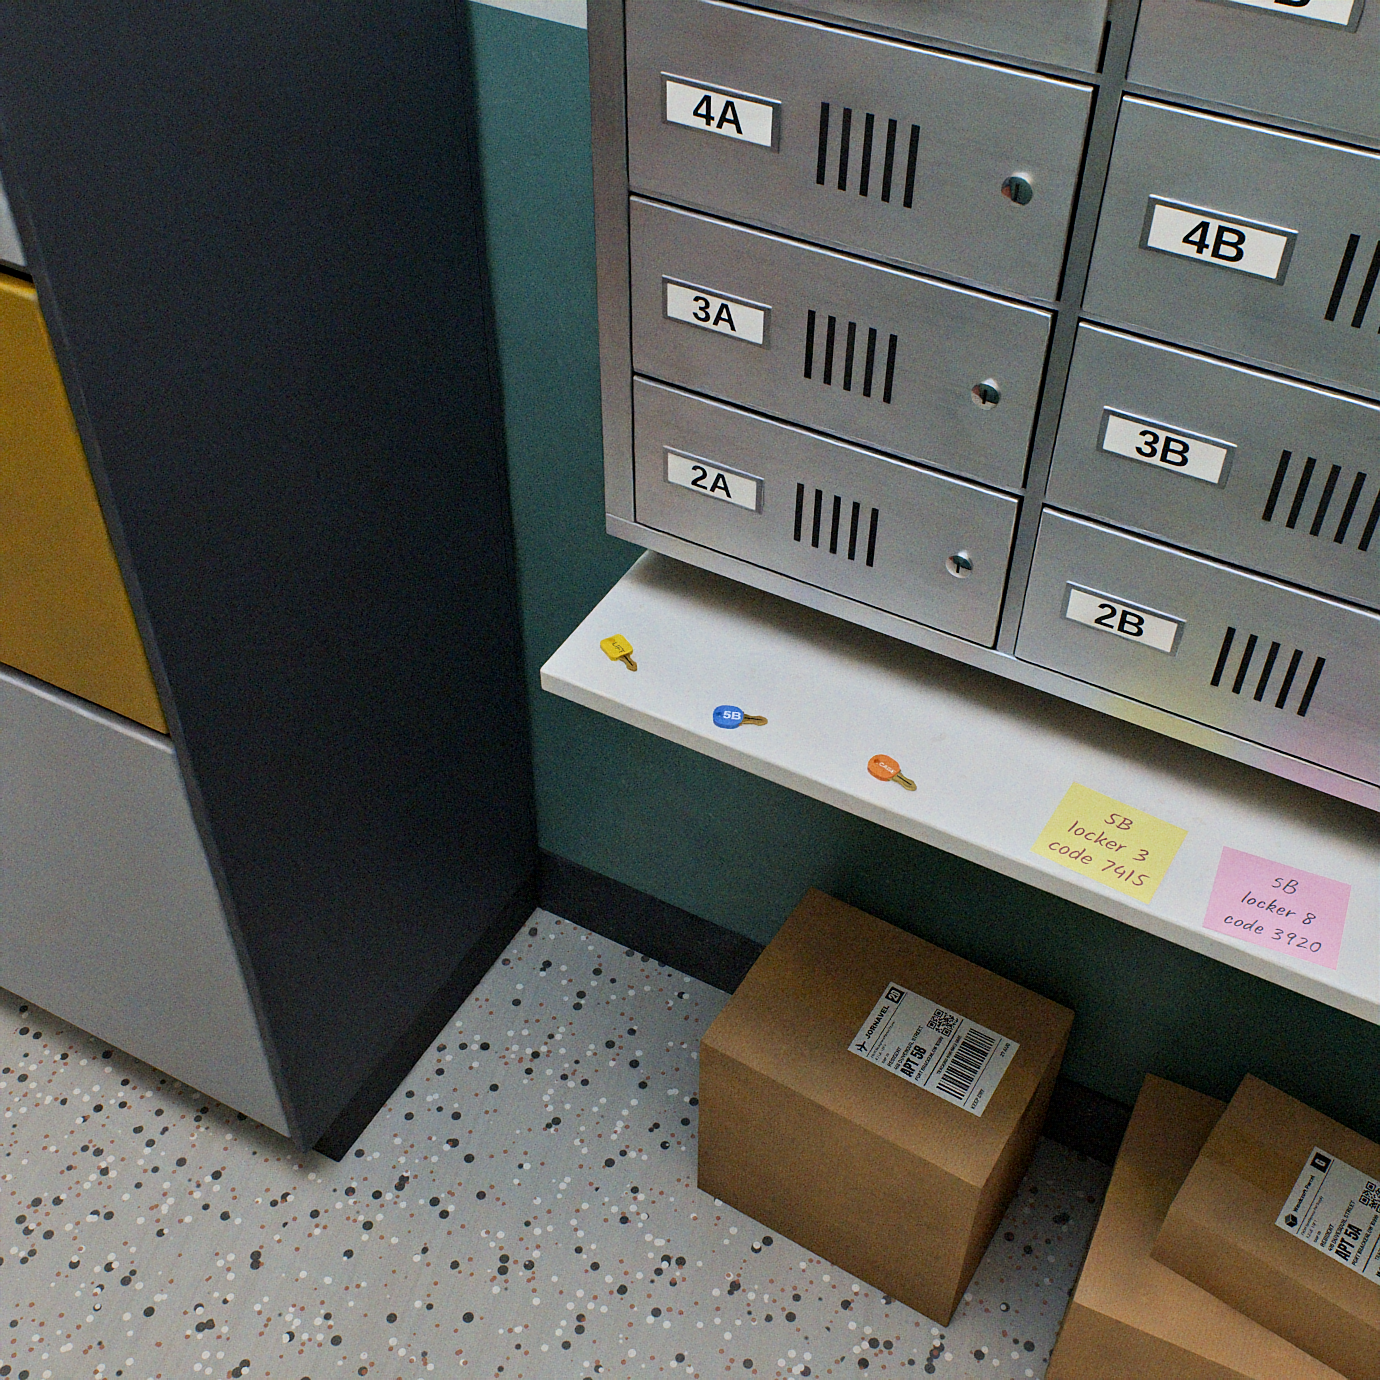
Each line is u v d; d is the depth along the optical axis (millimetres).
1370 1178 1563
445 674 1733
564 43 1363
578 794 2022
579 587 1781
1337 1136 1596
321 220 1298
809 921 1821
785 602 1291
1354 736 1036
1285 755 1075
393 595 1586
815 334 1044
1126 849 1115
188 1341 1773
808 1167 1746
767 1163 1789
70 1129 1953
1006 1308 1818
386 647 1607
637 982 2121
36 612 1351
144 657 1317
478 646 1778
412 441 1524
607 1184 1915
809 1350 1779
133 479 1207
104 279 1115
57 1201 1886
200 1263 1836
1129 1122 1752
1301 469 939
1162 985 1726
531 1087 2006
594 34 988
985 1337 1794
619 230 1070
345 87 1270
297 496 1394
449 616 1698
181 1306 1800
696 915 2062
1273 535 974
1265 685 1044
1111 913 1097
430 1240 1861
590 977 2125
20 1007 2074
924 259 972
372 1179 1914
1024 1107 1658
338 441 1419
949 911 1819
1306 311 880
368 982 1815
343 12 1238
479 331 1563
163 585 1277
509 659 1855
